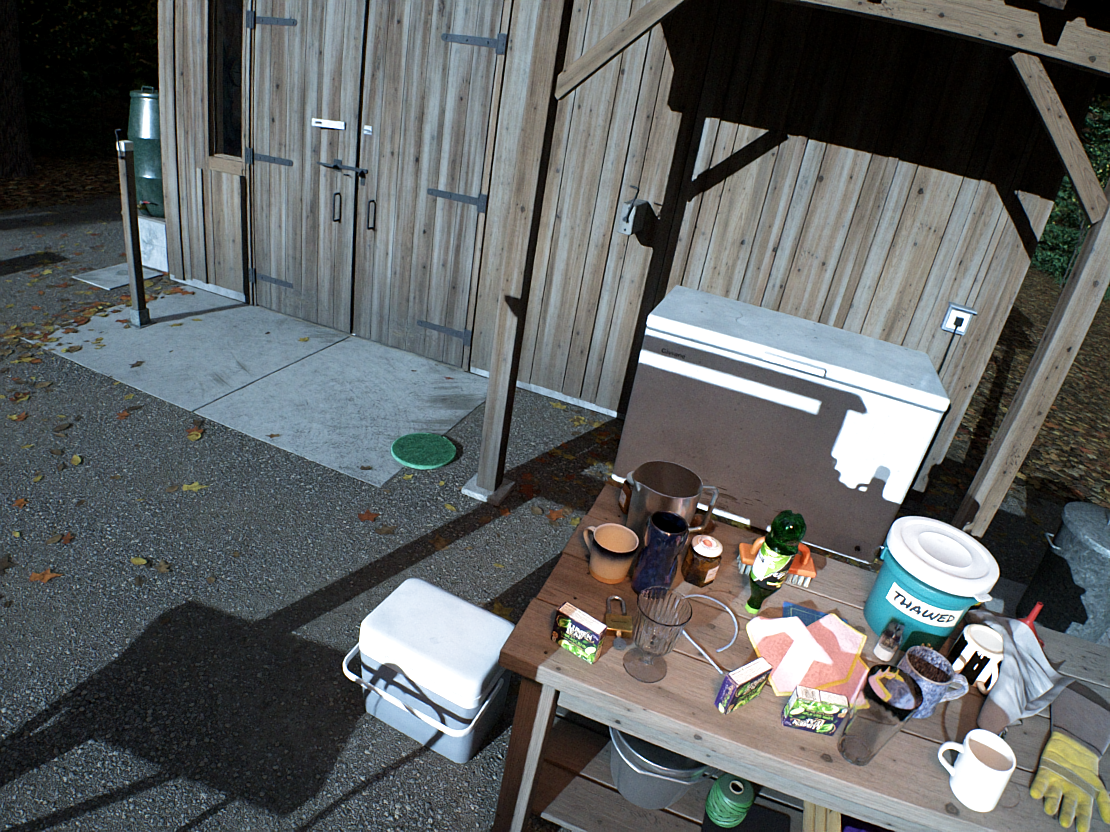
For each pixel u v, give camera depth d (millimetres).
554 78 2078
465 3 3098
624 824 1373
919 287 2874
